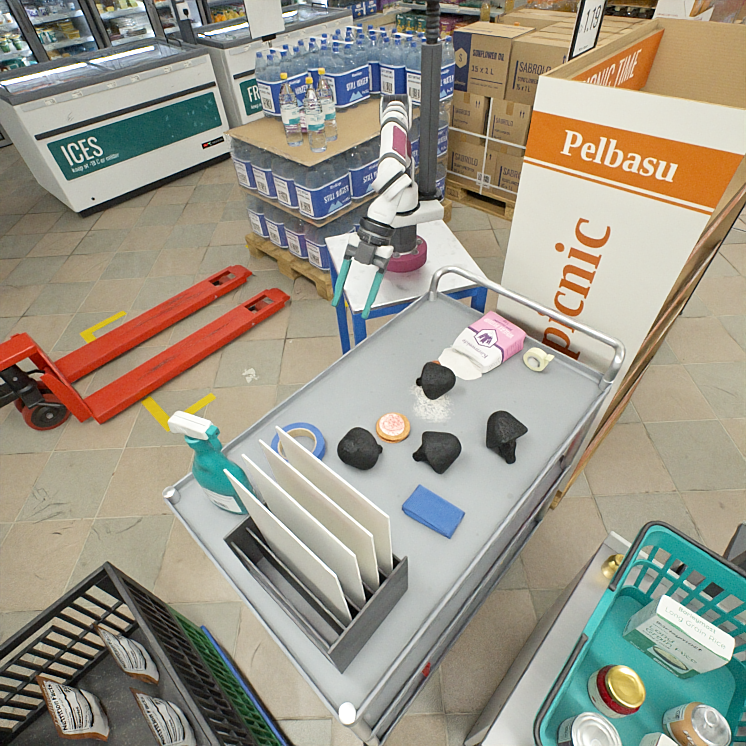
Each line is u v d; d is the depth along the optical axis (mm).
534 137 972
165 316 2523
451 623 1025
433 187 1356
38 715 999
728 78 1137
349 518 541
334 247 1550
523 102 2646
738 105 1152
